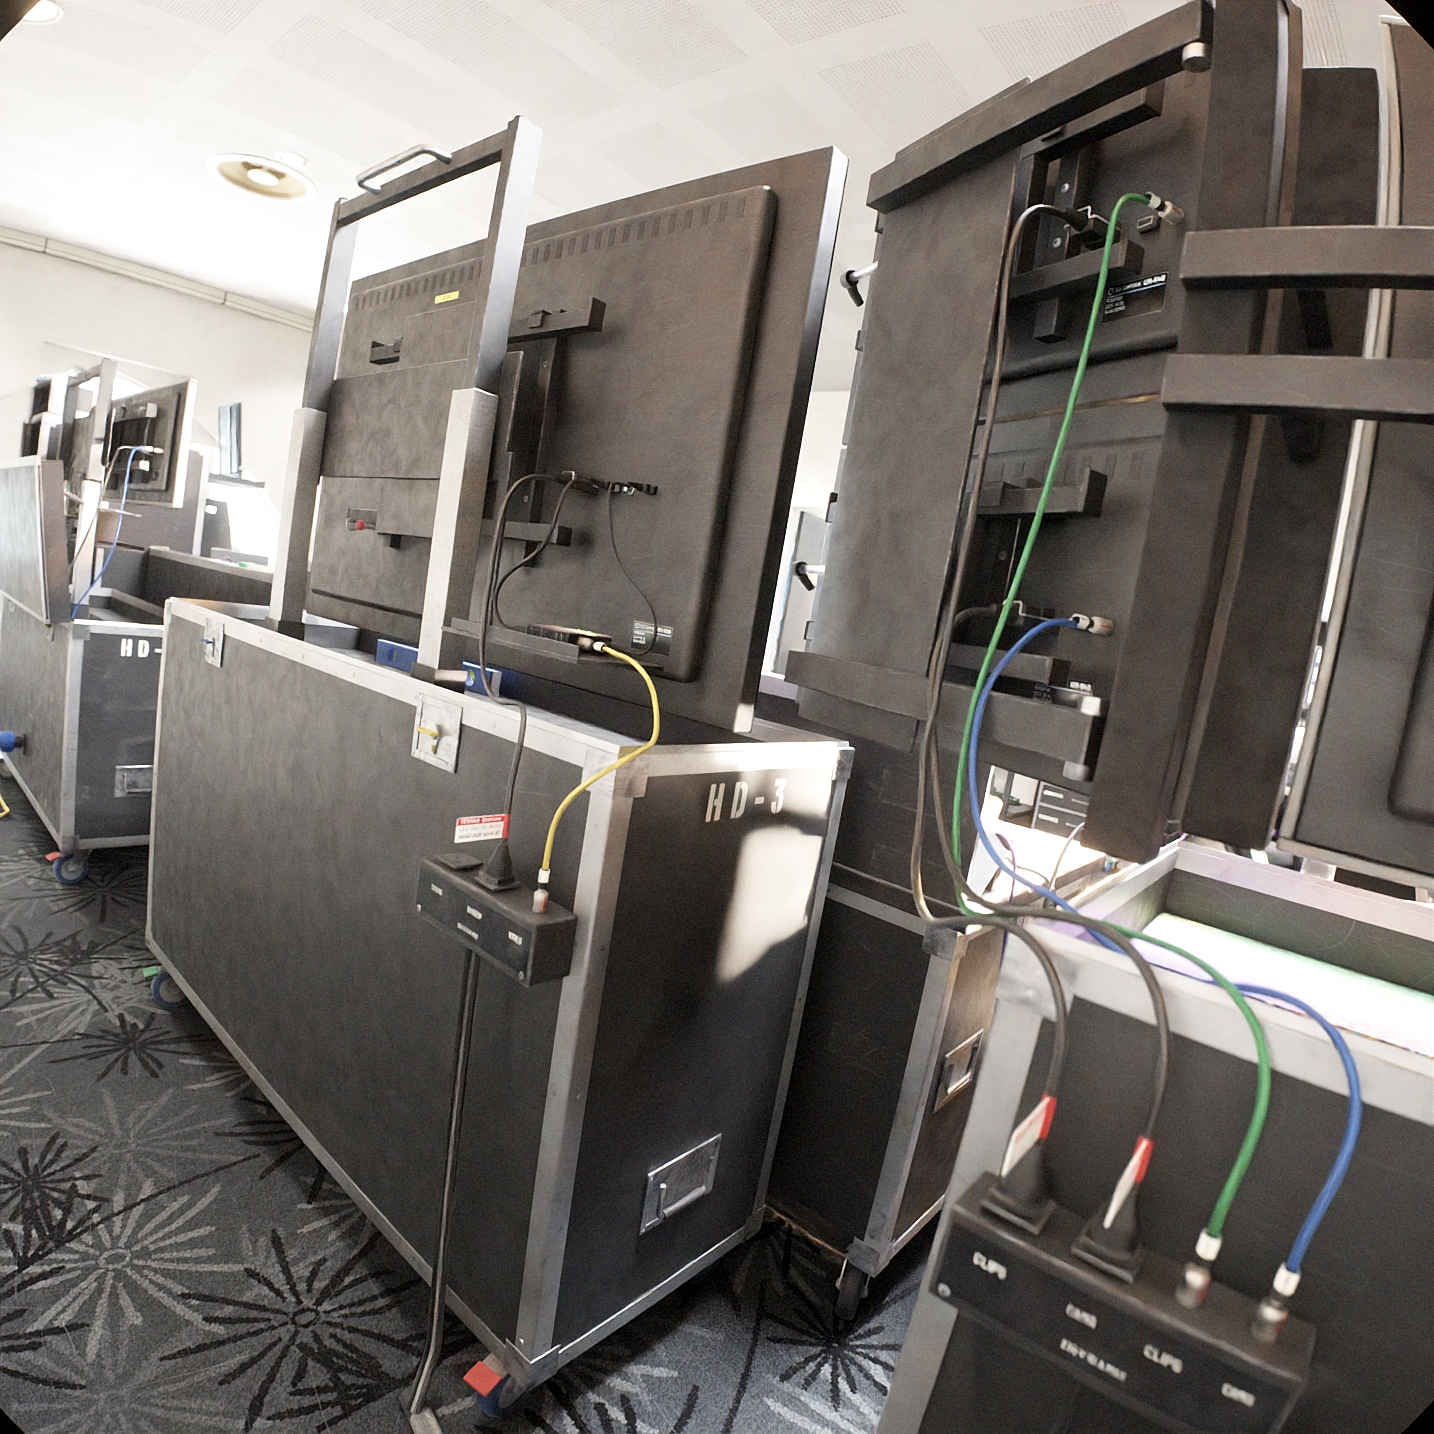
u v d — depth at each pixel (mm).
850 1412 1137
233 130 3558
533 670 1327
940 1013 1205
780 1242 1491
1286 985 755
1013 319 910
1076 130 778
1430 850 579
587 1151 957
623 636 1154
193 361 6196
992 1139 555
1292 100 646
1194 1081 477
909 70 2597
